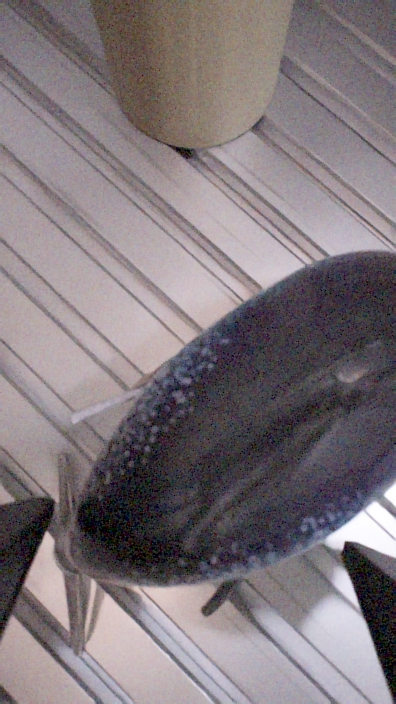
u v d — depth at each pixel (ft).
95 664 0.599
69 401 0.609
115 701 0.580
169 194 0.650
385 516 0.625
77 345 0.619
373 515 0.625
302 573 0.577
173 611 0.571
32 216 0.646
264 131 0.696
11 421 0.605
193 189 0.651
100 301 0.628
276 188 0.651
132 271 0.662
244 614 0.572
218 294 0.629
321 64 0.679
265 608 0.608
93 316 0.625
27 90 0.717
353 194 0.656
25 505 0.372
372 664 0.562
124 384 0.628
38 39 0.686
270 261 0.636
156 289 0.634
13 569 0.303
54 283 0.632
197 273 0.633
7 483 0.600
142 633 0.568
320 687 0.561
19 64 0.680
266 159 0.657
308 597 0.573
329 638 0.566
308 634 0.567
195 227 0.643
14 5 0.739
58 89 0.674
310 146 0.660
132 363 0.617
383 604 0.346
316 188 0.651
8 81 0.719
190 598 0.573
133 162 0.657
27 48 0.684
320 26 0.725
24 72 0.678
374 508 0.626
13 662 0.563
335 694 0.581
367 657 0.563
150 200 0.691
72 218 0.687
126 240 0.640
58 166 0.656
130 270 0.670
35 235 0.642
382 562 0.375
